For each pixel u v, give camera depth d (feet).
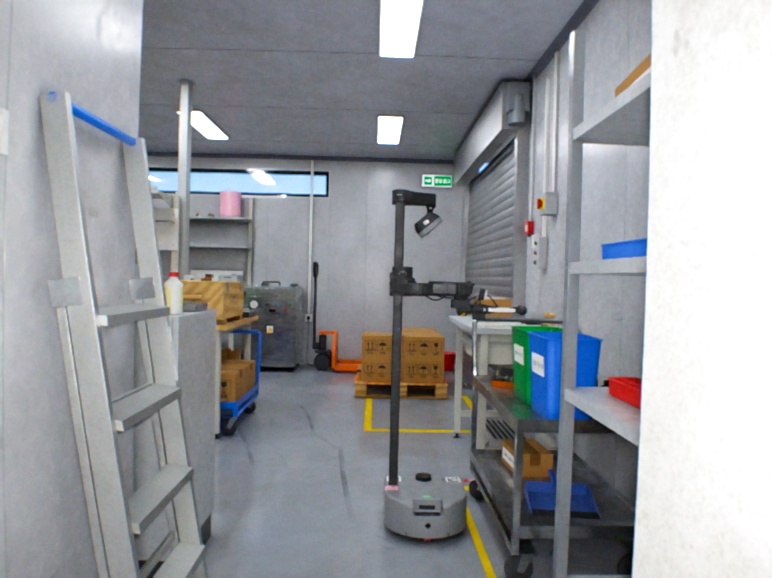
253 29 10.060
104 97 4.748
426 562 6.430
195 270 20.577
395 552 6.654
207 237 20.775
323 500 8.175
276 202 20.813
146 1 9.026
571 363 5.319
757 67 1.570
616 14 7.769
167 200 12.347
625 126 4.730
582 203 9.002
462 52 10.889
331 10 9.276
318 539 6.936
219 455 10.071
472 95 13.446
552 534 5.861
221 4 9.118
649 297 2.201
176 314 5.867
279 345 18.935
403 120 15.765
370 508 7.934
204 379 6.516
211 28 10.037
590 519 6.212
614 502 6.710
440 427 12.435
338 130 17.021
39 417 3.918
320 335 19.777
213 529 7.109
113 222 5.002
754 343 1.568
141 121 16.379
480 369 9.018
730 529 1.641
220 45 10.797
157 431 5.175
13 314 3.606
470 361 17.833
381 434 11.759
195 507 5.227
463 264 19.894
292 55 11.247
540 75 11.499
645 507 2.174
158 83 13.037
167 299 5.826
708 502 1.759
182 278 12.873
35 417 3.870
